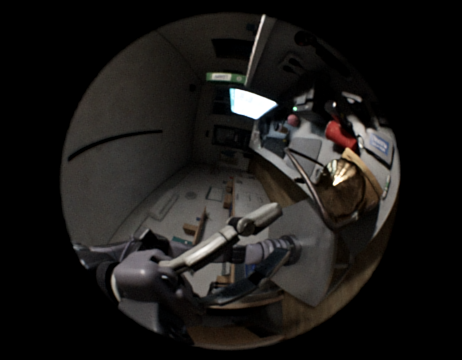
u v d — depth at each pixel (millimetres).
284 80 318
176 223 1468
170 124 2114
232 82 448
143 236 60
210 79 414
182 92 1884
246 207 1613
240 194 1954
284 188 1527
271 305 440
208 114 3481
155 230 1172
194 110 3220
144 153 1490
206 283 692
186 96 2200
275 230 601
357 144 76
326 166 92
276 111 560
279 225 573
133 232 884
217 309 857
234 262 307
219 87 2886
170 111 1853
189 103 2602
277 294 513
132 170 1224
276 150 637
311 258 214
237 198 1751
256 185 2467
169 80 1098
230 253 326
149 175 1815
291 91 380
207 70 1680
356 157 50
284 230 500
